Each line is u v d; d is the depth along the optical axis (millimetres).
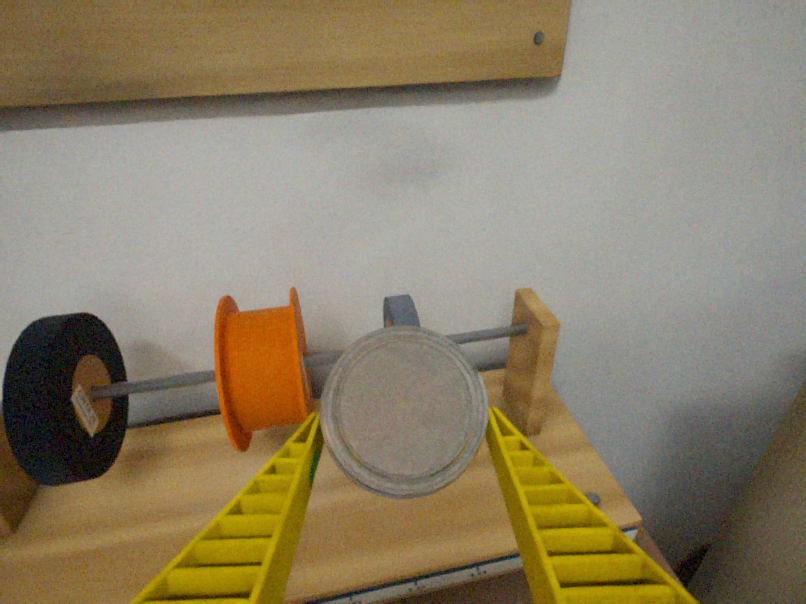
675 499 863
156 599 110
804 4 434
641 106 452
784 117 491
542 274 532
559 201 487
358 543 374
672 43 427
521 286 534
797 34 447
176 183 400
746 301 626
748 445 818
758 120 487
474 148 439
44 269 414
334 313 501
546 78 419
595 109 444
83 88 337
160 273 438
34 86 330
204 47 339
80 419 344
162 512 400
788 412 454
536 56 390
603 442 724
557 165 466
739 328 651
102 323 397
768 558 478
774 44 448
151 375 493
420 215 463
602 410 682
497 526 384
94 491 419
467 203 467
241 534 131
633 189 499
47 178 378
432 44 369
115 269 427
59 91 335
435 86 403
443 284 511
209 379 378
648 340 625
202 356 494
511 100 423
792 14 436
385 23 355
